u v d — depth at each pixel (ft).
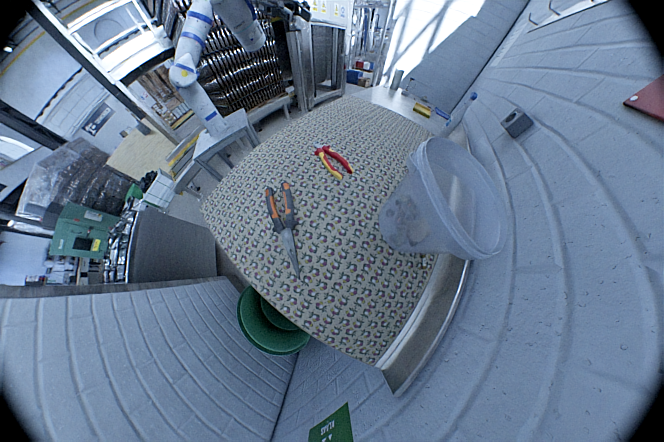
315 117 1.369
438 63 1.396
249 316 1.594
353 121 1.349
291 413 0.567
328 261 0.822
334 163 1.084
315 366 1.254
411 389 0.305
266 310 2.123
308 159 1.097
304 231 0.884
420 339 0.508
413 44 1.306
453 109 2.219
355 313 0.710
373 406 0.335
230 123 1.701
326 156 1.038
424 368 0.365
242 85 3.219
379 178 1.044
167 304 0.894
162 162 3.943
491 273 0.386
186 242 2.084
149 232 1.134
